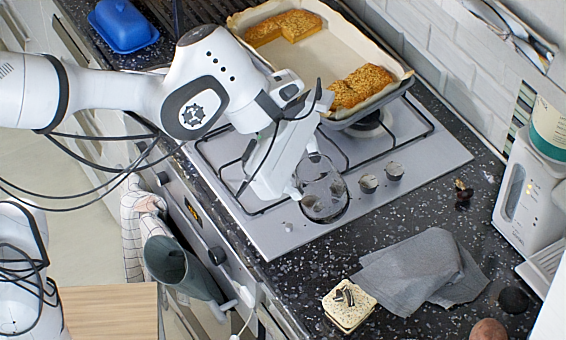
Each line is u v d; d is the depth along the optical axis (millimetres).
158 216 2127
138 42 2169
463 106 2020
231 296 1979
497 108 1915
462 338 1673
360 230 1834
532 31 1218
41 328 1646
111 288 1960
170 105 1415
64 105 1347
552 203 1652
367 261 1777
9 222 1526
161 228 2060
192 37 1447
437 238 1801
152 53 2167
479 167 1948
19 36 2895
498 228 1831
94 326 1897
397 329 1685
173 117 1418
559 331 571
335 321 1666
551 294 563
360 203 1871
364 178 1876
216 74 1433
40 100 1323
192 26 2233
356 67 2071
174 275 1965
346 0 2274
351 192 1890
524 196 1699
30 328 1519
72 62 2502
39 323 1625
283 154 1528
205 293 1928
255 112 1474
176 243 1932
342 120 1934
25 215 1575
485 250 1805
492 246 1812
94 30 2220
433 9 1972
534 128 1612
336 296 1677
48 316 1636
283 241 1805
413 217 1857
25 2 2744
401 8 2078
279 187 1507
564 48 1204
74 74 1383
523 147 1645
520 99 1837
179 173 1953
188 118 1423
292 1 2174
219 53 1424
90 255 2916
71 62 2512
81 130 2738
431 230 1811
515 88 1837
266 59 1985
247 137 1989
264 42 2110
